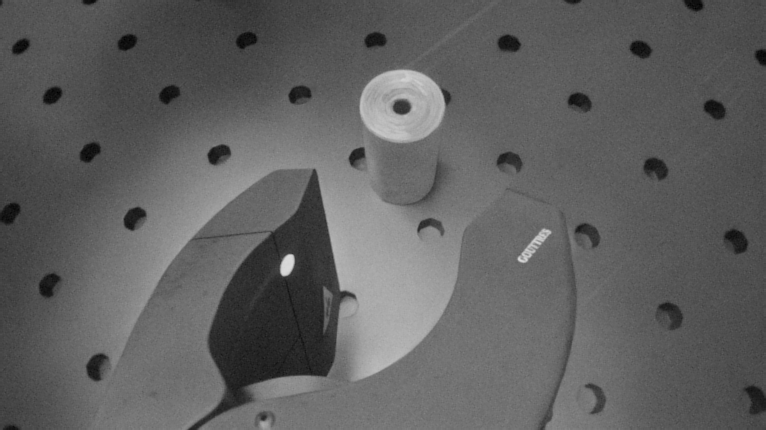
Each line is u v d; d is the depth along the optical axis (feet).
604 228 0.808
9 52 1.008
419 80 0.682
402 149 0.669
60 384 0.766
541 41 0.940
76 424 0.743
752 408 0.726
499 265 0.372
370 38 0.979
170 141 0.907
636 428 0.701
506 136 0.874
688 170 0.834
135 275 0.822
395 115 0.670
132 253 0.836
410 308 0.781
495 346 0.314
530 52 0.932
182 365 0.322
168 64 0.967
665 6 0.957
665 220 0.806
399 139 0.651
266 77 0.943
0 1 1.083
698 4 0.971
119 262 0.832
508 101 0.898
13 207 0.896
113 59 0.981
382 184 0.790
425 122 0.660
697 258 0.782
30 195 0.885
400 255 0.811
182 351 0.329
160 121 0.923
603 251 0.795
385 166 0.726
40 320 0.803
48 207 0.875
